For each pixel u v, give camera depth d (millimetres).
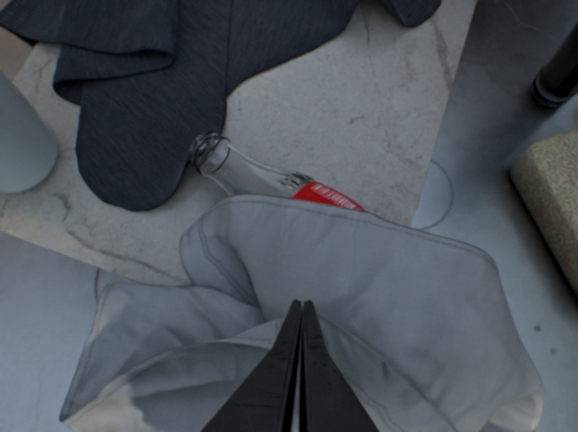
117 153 284
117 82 298
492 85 313
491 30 327
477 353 196
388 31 321
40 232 270
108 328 248
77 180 281
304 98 302
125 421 217
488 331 199
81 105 294
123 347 246
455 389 198
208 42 309
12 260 268
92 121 290
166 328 245
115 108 292
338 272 212
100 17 306
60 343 254
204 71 302
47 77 303
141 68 299
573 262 258
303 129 295
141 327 246
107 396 214
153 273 264
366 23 323
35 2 323
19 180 257
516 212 284
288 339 146
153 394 215
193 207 277
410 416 200
